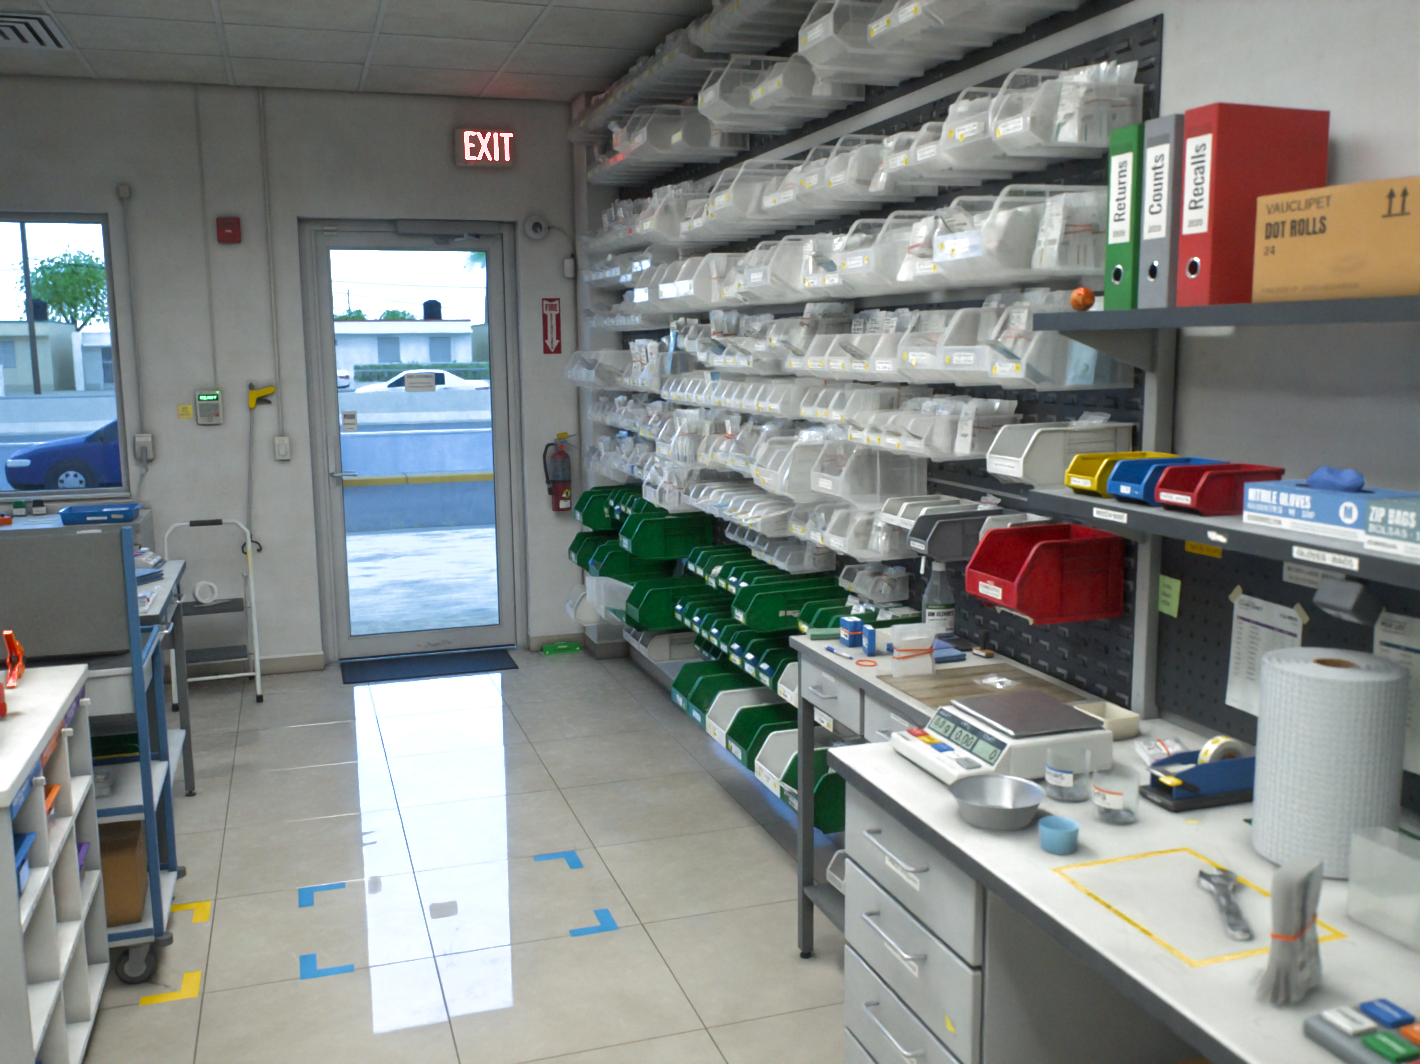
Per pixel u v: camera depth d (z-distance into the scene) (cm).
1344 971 157.0
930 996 214.9
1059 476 260.9
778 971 344.1
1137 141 217.7
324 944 362.6
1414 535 169.1
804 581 413.3
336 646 683.6
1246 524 202.0
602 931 368.4
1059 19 282.4
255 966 350.1
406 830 447.5
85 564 318.7
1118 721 247.9
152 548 622.5
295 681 649.8
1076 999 207.2
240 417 642.6
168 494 637.1
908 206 355.3
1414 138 196.8
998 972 201.5
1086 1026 208.7
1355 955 161.1
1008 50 302.7
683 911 381.2
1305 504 192.0
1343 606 175.4
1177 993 152.2
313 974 344.9
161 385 628.9
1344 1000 150.2
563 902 388.2
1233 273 204.2
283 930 371.6
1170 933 167.6
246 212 630.0
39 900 262.9
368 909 384.9
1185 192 206.4
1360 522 182.7
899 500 340.8
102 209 609.7
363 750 537.1
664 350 525.1
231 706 605.5
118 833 354.9
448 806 470.5
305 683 645.7
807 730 340.7
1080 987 207.1
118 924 341.7
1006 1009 203.0
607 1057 303.4
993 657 315.0
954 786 211.1
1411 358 199.6
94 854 322.6
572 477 701.4
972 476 330.3
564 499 689.1
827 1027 315.7
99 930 325.6
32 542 314.1
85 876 318.5
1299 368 221.9
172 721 582.1
